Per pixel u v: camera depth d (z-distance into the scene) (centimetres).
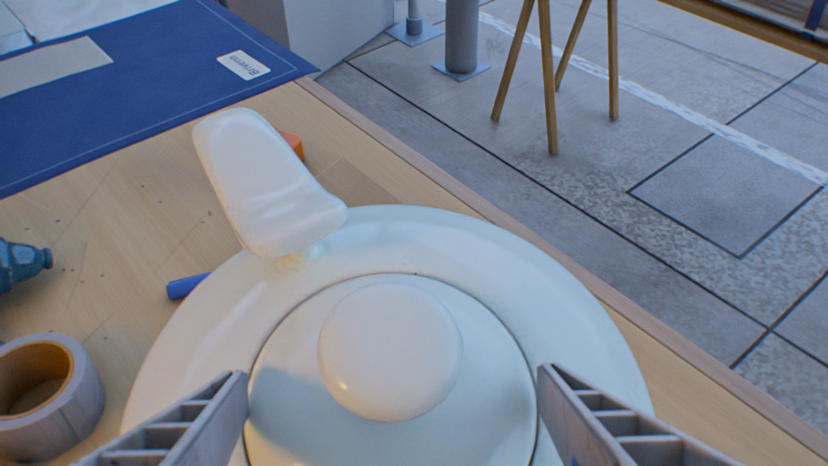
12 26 111.5
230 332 17.6
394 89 246.6
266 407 15.7
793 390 150.4
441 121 231.3
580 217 193.8
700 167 209.2
